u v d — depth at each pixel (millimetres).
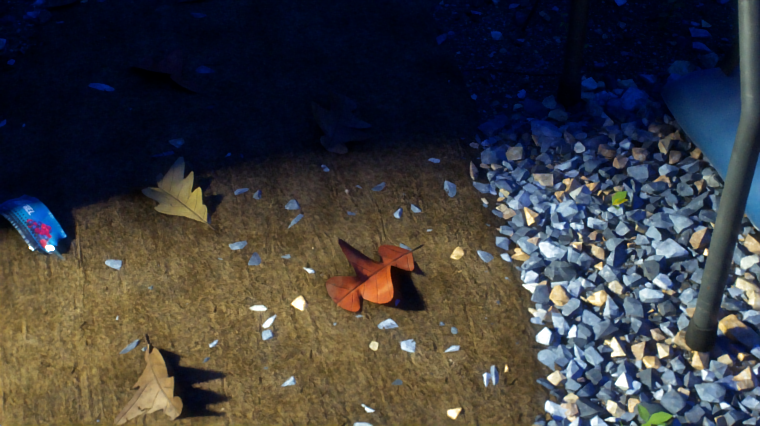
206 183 1689
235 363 1462
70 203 1658
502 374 1453
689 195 1693
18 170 1704
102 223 1631
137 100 1818
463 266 1580
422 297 1540
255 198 1668
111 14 1974
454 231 1625
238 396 1427
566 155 1752
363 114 1800
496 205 1673
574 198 1684
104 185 1684
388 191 1681
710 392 1437
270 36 1937
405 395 1429
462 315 1519
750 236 1621
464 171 1712
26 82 1845
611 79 1873
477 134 1786
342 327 1503
